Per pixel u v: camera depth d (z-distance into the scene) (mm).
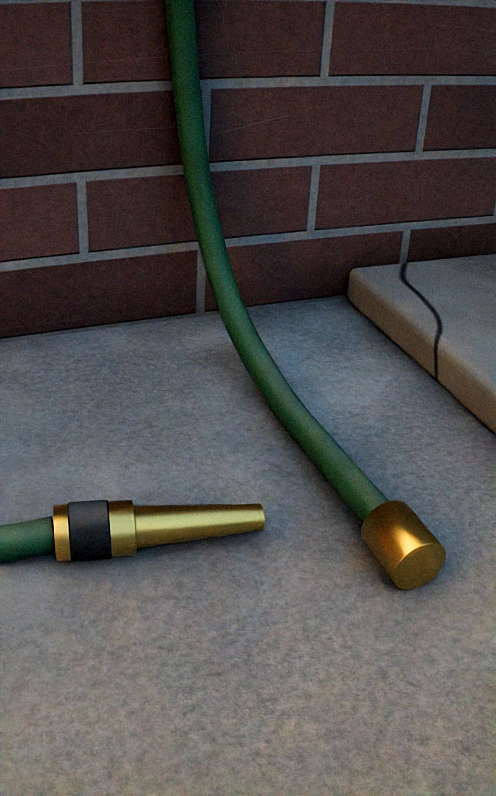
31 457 566
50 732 382
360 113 709
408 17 678
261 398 642
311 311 775
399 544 462
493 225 822
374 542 478
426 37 693
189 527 481
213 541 503
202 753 377
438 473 570
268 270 757
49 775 363
